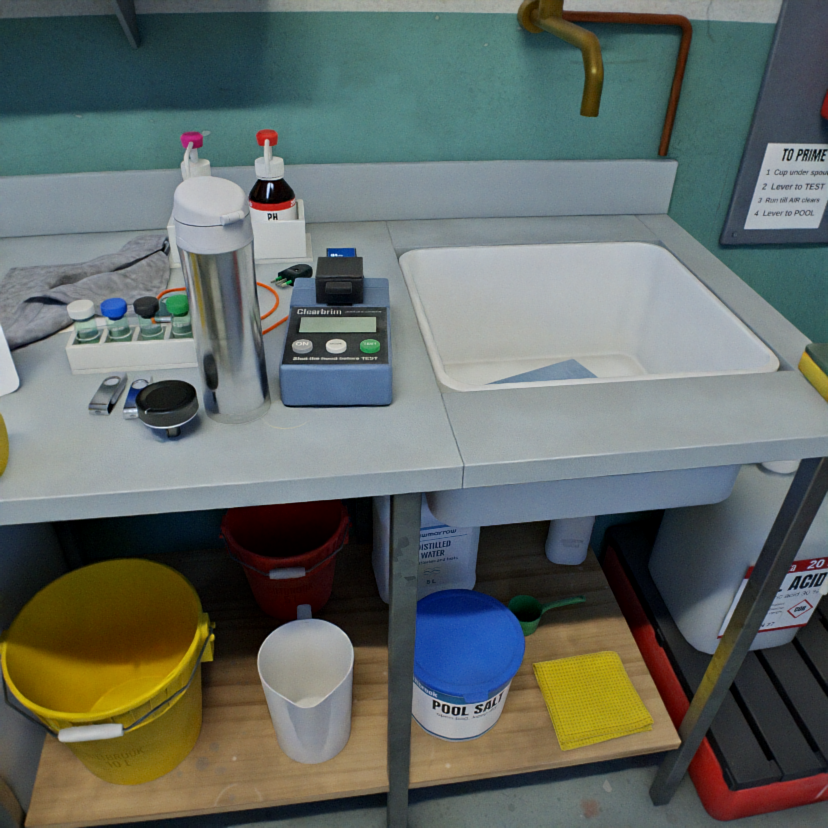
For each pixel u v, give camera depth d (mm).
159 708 979
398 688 944
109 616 1161
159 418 657
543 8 932
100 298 884
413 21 1003
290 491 663
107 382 749
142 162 1060
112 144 1038
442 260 1082
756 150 1177
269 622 1348
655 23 1033
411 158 1119
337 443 697
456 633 1138
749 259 1319
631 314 1186
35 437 691
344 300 811
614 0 1024
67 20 935
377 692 1237
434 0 991
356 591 1414
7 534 1158
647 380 802
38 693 1040
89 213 1073
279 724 1075
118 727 920
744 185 1212
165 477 651
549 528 1473
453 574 1372
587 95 829
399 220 1158
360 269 807
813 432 732
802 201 1246
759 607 965
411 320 895
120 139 1035
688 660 1386
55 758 1118
